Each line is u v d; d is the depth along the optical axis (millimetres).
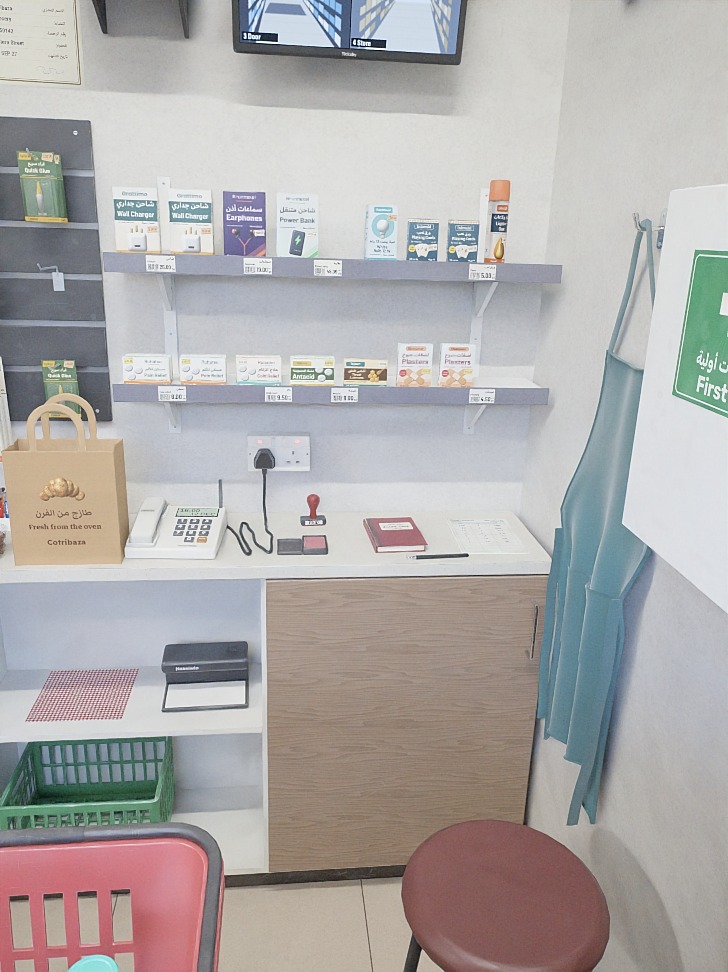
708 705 1096
